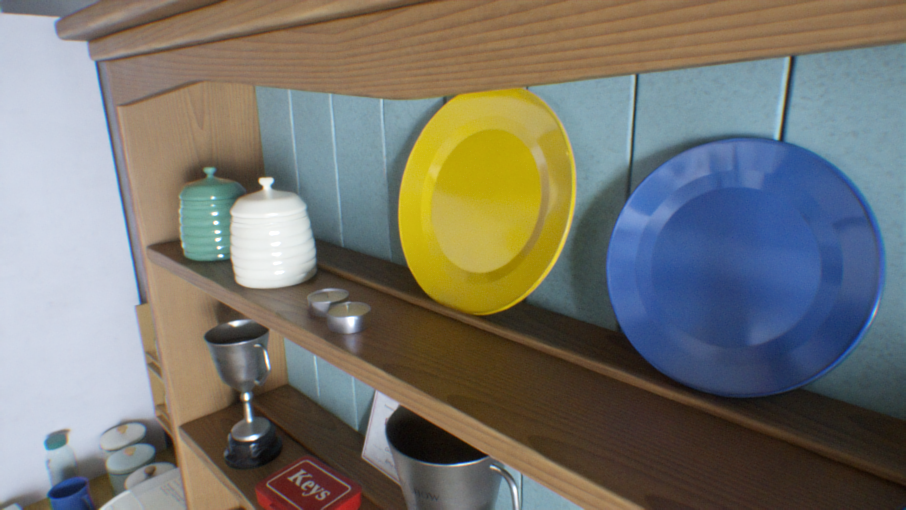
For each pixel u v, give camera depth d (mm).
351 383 814
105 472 1582
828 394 369
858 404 357
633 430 334
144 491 1248
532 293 532
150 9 478
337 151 716
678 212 400
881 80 316
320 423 850
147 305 1420
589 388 382
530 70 259
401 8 311
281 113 796
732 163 374
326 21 363
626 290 418
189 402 857
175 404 843
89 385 1512
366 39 338
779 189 356
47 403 1451
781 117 357
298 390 948
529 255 471
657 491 283
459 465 403
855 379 356
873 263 315
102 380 1532
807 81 341
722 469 299
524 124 484
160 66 583
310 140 756
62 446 1434
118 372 1557
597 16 230
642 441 324
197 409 868
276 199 582
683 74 392
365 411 803
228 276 636
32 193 1349
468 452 501
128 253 1519
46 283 1402
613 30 226
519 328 481
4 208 1317
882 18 167
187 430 839
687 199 396
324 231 779
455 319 503
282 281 589
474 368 413
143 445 1476
